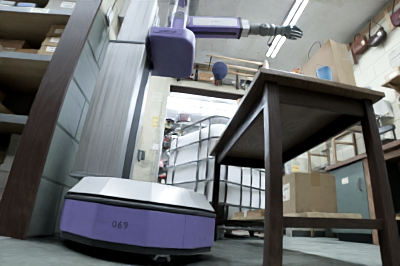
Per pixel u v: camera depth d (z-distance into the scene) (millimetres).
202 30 1271
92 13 1058
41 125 833
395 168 2177
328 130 1280
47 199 856
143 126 3712
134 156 1115
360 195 2122
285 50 3687
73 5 1337
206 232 779
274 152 850
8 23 1323
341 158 3266
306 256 1043
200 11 3147
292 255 1077
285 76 930
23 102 1487
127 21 1159
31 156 787
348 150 3131
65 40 985
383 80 2591
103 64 1025
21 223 703
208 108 5865
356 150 2925
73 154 1078
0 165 962
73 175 828
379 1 2590
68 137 1006
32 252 547
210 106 5634
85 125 914
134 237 621
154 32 1109
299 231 3336
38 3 1579
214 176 1972
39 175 768
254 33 1311
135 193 683
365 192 2062
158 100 3902
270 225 754
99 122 921
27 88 1437
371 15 2788
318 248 1464
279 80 958
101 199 652
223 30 1274
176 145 2774
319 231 3359
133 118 1024
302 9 2891
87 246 797
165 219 668
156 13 1261
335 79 1039
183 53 1194
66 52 962
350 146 3098
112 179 720
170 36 1104
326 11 2853
